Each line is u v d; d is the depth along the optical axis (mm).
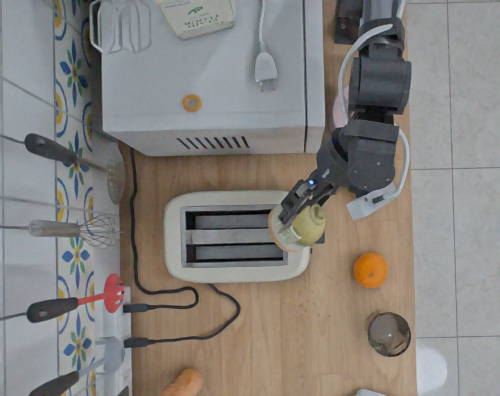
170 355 1136
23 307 737
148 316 1138
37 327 775
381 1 680
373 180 696
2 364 682
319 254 1141
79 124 938
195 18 792
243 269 950
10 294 705
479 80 2005
